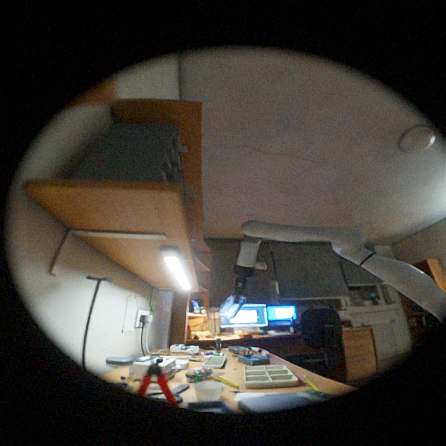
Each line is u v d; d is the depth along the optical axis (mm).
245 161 1783
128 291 688
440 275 2703
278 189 2179
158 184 266
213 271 3099
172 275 743
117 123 420
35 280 273
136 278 770
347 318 2553
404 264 505
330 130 1462
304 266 3370
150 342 960
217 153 1688
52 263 318
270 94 1197
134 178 322
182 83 1108
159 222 343
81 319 398
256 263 704
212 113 1328
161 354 751
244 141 1573
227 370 561
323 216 2768
